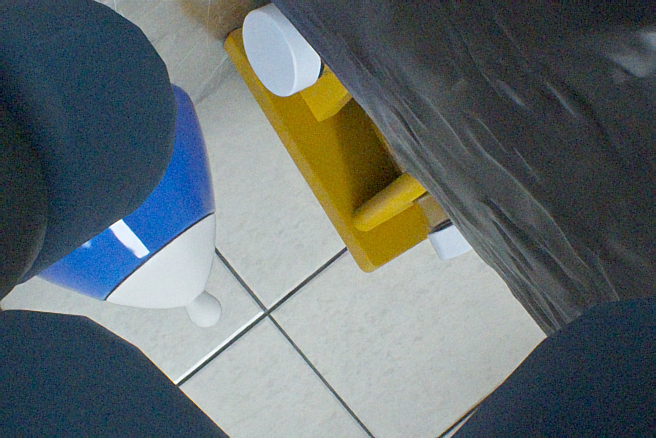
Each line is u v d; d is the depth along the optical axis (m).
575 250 0.132
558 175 0.126
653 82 0.108
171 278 0.432
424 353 0.606
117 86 0.069
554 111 0.121
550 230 0.135
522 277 0.157
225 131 0.606
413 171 0.180
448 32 0.124
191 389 0.598
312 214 0.606
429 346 0.606
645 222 0.119
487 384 0.607
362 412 0.603
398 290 0.607
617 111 0.114
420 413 0.604
